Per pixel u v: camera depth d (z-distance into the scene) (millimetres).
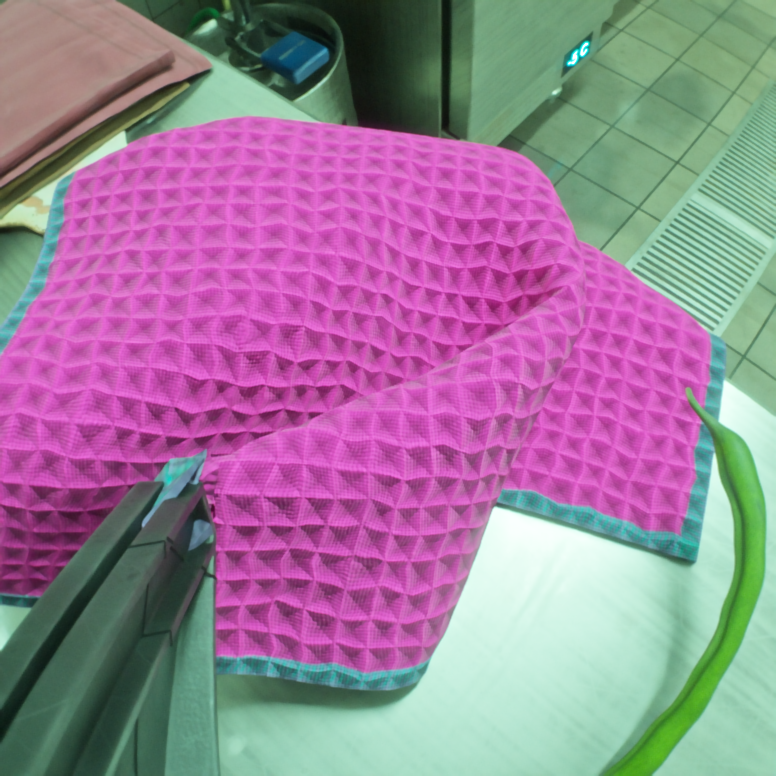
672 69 1340
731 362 1030
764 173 1196
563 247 156
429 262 163
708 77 1325
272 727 146
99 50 249
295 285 144
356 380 156
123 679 79
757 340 1043
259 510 121
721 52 1366
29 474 129
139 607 87
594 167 1231
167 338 136
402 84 1016
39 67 250
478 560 158
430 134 1059
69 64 247
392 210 159
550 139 1271
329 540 126
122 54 246
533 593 154
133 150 163
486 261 165
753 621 145
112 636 73
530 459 166
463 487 133
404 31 923
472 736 141
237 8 786
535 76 1048
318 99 833
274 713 147
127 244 151
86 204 159
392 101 1067
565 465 164
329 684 134
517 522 161
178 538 105
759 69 1339
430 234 163
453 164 170
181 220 151
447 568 137
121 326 138
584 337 177
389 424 128
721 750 132
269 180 158
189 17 1146
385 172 164
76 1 281
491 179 168
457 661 149
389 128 1129
